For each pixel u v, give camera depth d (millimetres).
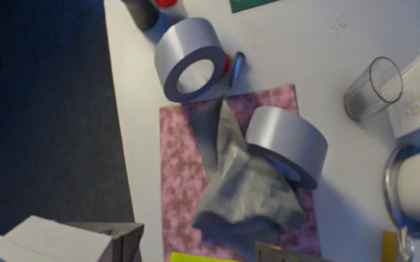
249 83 436
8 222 1201
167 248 382
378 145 382
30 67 1438
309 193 377
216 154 404
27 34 1518
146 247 388
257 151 309
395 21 433
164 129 431
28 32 1521
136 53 479
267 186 310
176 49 324
